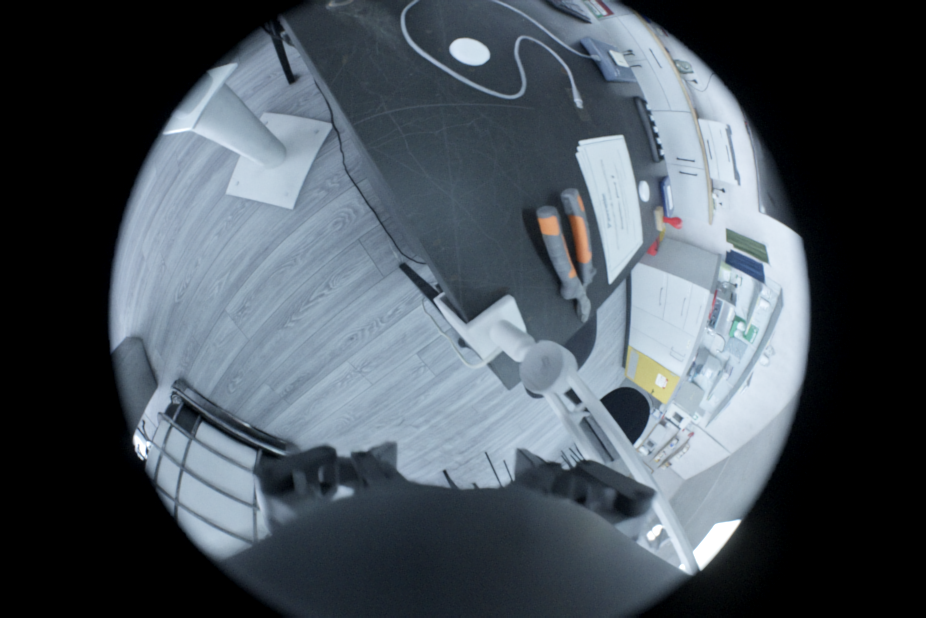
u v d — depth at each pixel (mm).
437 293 551
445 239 188
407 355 1074
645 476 76
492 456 1828
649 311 1526
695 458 1765
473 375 1299
